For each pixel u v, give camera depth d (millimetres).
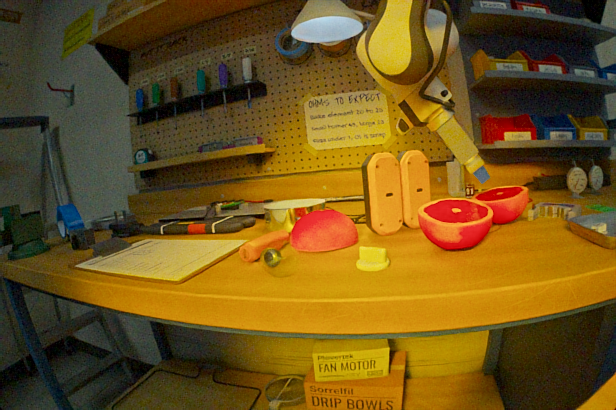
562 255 323
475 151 484
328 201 1010
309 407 911
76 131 1332
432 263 392
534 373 610
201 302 369
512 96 869
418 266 389
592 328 383
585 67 628
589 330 393
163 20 976
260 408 972
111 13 917
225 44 1057
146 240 683
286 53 960
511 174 893
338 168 1035
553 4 748
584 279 257
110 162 1291
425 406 876
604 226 351
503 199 482
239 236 670
